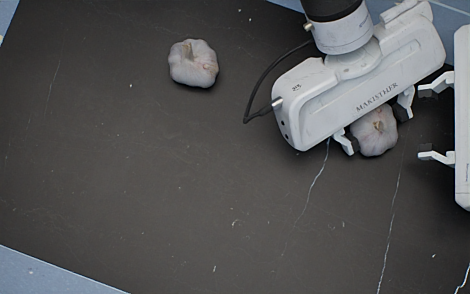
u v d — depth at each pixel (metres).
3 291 1.122
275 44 1.180
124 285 1.124
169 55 1.145
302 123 1.058
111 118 1.161
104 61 1.174
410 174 1.151
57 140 1.155
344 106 1.074
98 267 1.127
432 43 1.085
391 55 1.072
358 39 1.024
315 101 1.058
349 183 1.148
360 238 1.136
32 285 1.124
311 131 1.070
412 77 1.095
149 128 1.159
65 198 1.142
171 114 1.163
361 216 1.141
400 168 1.152
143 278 1.125
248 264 1.129
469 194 1.034
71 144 1.155
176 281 1.125
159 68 1.173
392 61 1.077
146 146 1.155
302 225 1.139
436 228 1.139
